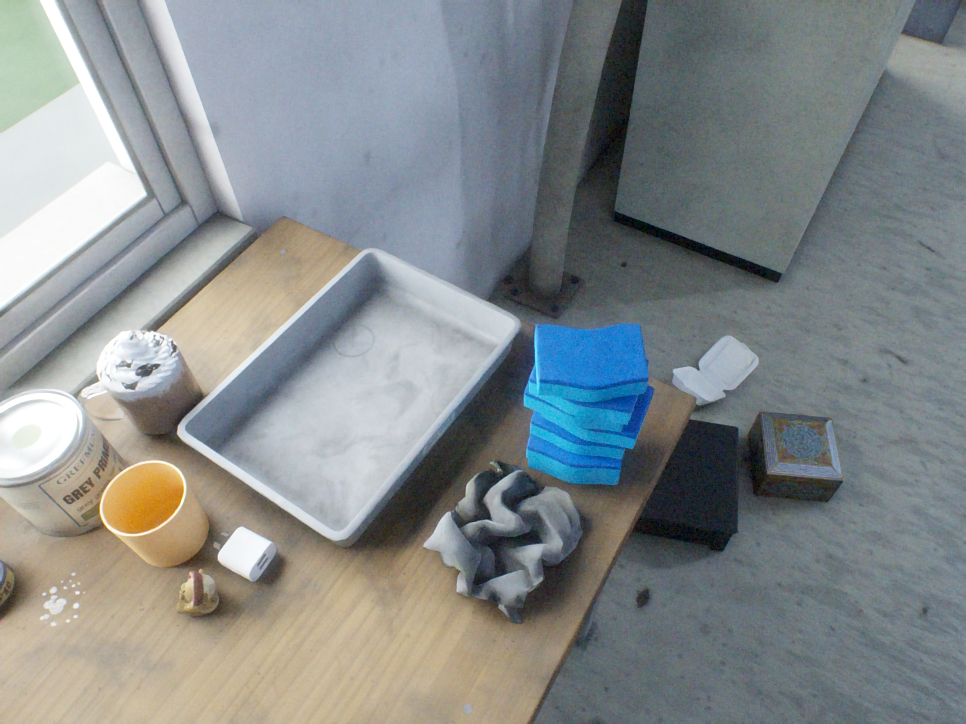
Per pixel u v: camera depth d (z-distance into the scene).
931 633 1.502
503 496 0.788
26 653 0.720
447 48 1.347
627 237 2.178
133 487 0.761
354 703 0.692
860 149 2.409
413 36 1.241
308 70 1.054
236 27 0.912
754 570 1.582
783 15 1.565
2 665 0.714
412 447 0.849
